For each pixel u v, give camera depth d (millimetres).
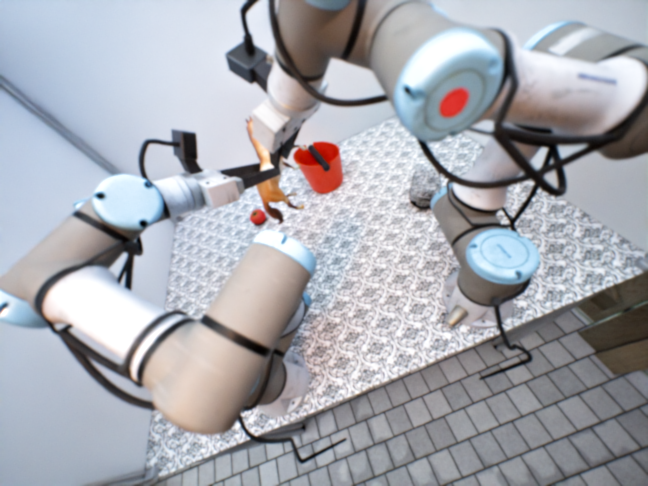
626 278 459
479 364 1160
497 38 157
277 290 214
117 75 648
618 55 214
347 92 862
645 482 840
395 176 793
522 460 953
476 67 139
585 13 407
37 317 229
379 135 943
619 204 480
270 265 218
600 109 190
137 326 208
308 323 600
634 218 467
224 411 181
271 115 308
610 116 193
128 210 261
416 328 521
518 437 989
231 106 784
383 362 503
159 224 931
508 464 957
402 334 522
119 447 501
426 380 1187
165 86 695
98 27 576
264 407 460
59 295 219
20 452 377
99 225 257
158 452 538
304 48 227
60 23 555
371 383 489
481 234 382
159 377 186
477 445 1012
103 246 260
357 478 1065
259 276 213
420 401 1149
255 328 199
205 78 710
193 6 598
